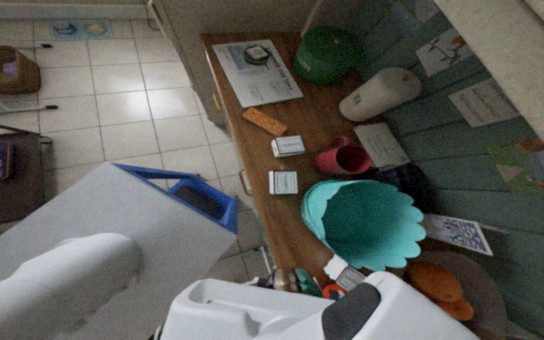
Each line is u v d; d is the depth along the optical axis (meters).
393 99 0.344
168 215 0.363
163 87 1.335
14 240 0.311
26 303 0.178
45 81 1.201
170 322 0.106
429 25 0.336
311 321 0.073
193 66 0.628
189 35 0.499
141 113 1.248
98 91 1.243
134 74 1.327
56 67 1.243
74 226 0.331
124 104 1.247
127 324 0.304
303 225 0.367
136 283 0.315
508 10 0.129
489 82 0.286
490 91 0.288
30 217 0.324
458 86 0.324
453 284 0.300
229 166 1.243
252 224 1.156
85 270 0.244
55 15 1.329
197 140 1.259
